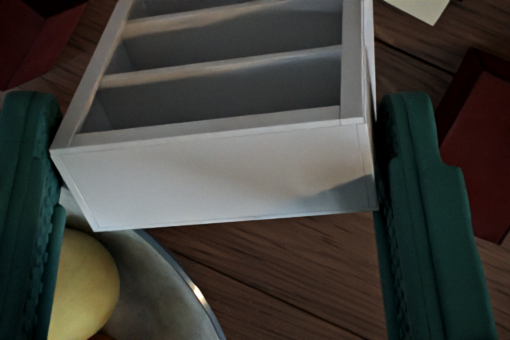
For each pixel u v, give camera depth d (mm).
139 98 201
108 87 200
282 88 194
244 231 417
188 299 383
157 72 195
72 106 188
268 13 211
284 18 212
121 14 221
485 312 146
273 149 168
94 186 184
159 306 422
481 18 348
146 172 178
